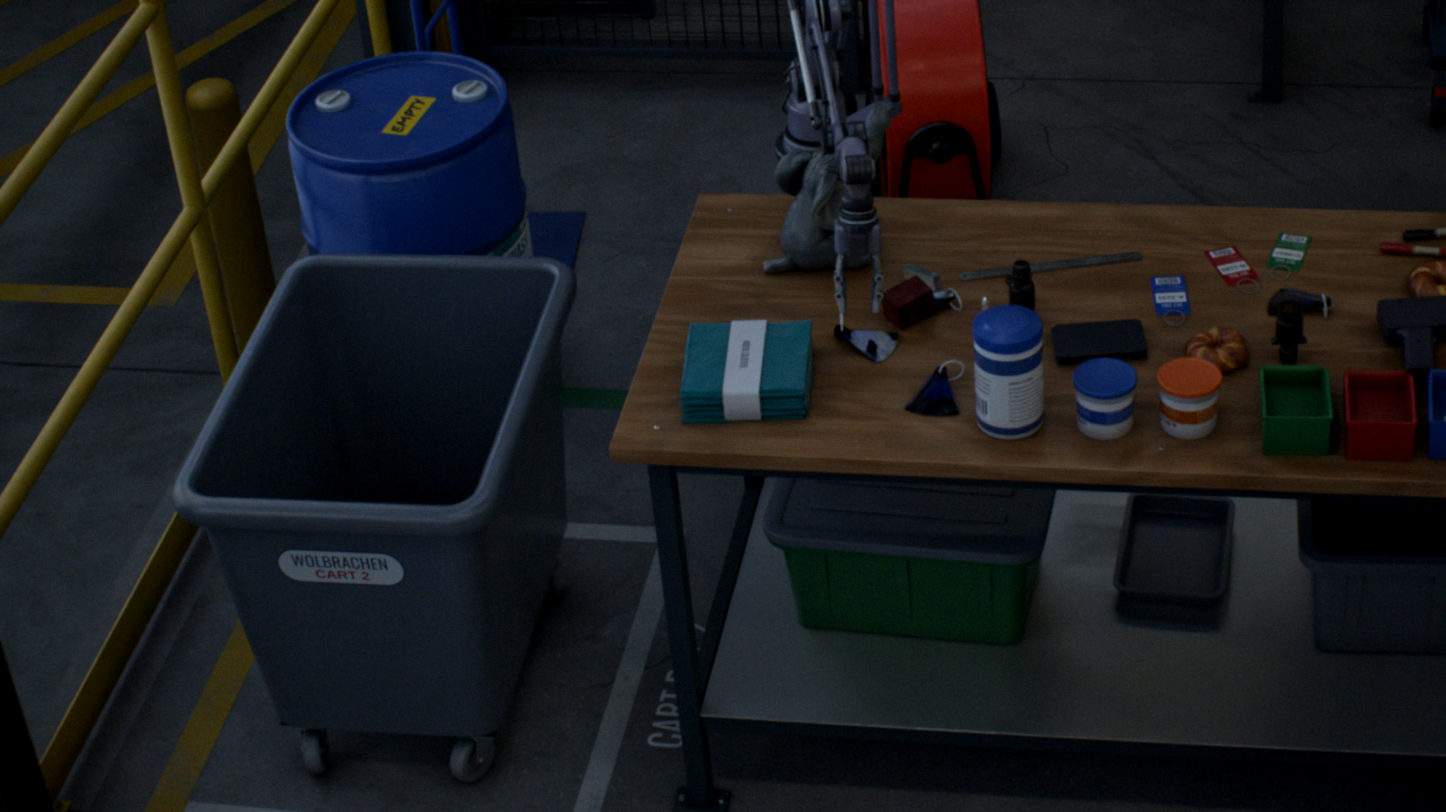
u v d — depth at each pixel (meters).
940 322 4.583
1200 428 4.233
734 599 4.968
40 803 4.849
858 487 4.827
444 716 4.827
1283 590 4.856
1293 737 4.529
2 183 9.343
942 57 5.886
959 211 4.880
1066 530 5.058
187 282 8.680
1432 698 4.577
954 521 4.722
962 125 5.915
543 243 6.520
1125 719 4.605
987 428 4.285
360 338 5.268
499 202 5.625
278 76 6.103
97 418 8.065
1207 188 6.502
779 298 4.686
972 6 5.911
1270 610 4.813
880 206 4.916
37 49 10.206
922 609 4.785
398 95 5.715
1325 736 4.524
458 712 4.815
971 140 5.903
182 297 8.607
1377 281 4.579
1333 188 6.456
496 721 4.853
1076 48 7.151
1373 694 4.600
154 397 8.136
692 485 5.667
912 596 4.770
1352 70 6.936
